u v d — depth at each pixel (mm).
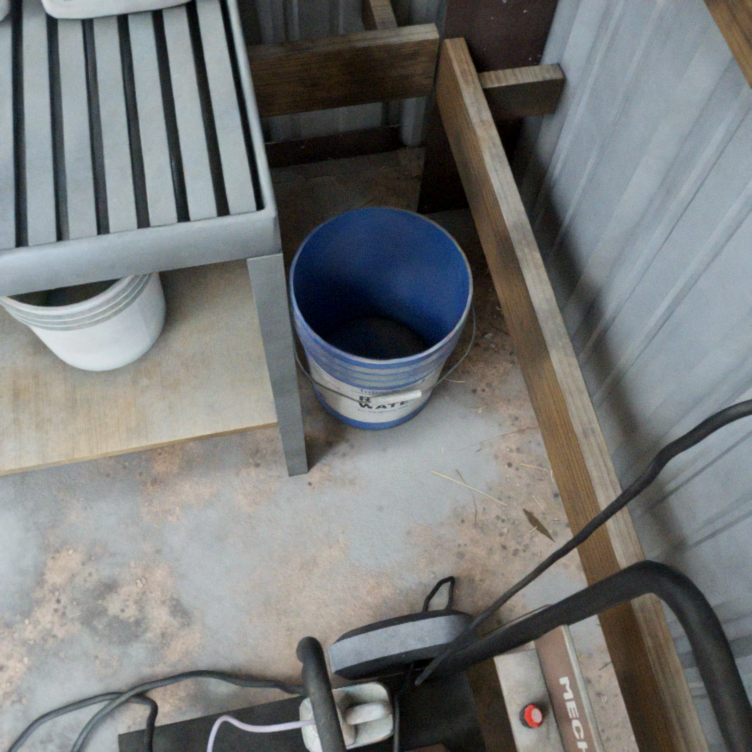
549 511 1558
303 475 1571
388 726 1088
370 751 1231
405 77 1434
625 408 1373
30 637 1426
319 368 1423
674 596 564
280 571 1492
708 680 533
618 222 1299
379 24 1407
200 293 1391
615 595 647
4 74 872
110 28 906
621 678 1054
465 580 1497
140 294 1183
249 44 1582
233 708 1390
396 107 1833
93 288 1378
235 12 917
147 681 1403
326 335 1688
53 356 1331
